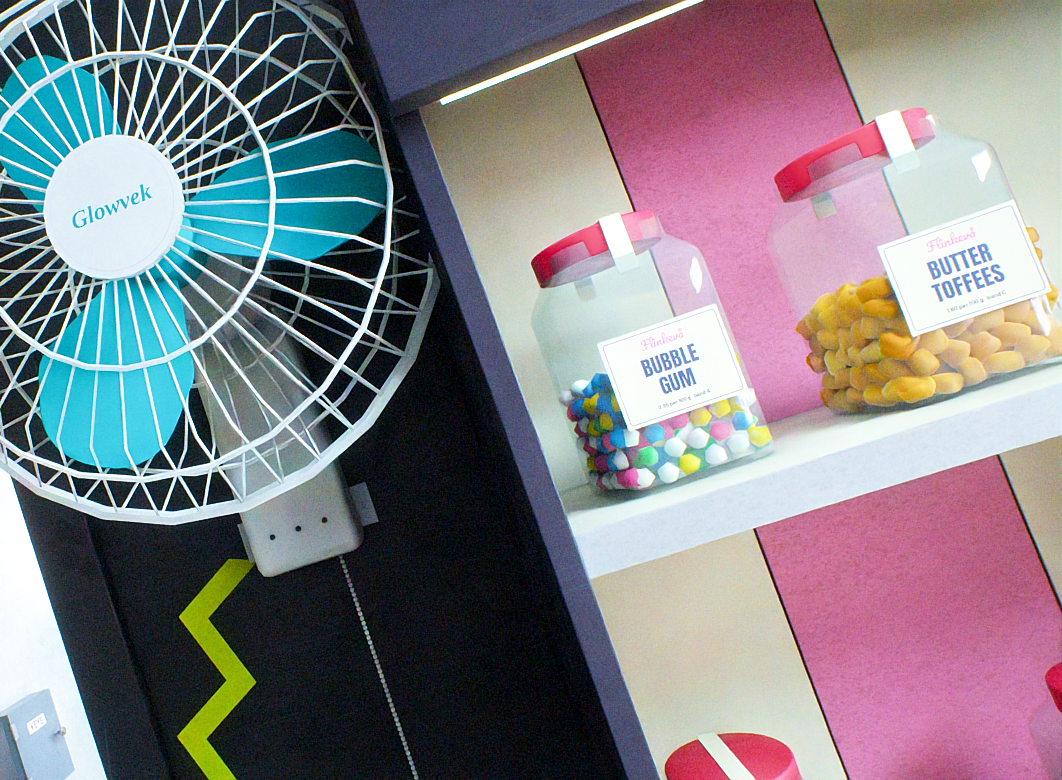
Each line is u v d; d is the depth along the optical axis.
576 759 0.663
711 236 0.639
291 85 0.711
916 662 0.610
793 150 0.629
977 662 0.603
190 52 0.727
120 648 0.715
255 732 0.708
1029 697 0.597
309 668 0.701
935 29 0.614
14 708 2.341
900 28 0.618
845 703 0.618
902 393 0.456
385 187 0.486
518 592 0.673
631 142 0.650
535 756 0.669
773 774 0.500
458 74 0.406
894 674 0.612
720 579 0.634
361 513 0.692
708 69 0.641
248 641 0.711
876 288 0.454
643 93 0.649
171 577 0.723
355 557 0.696
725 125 0.638
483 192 0.669
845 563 0.619
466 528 0.681
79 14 0.746
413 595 0.687
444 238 0.430
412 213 0.472
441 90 0.417
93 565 0.721
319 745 0.699
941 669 0.607
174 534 0.723
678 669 0.638
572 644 0.452
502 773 0.673
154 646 0.725
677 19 0.645
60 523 0.726
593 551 0.419
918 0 0.616
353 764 0.694
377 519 0.690
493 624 0.676
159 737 0.715
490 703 0.676
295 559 0.654
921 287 0.446
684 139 0.643
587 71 0.656
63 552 0.726
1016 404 0.388
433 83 0.408
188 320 0.590
